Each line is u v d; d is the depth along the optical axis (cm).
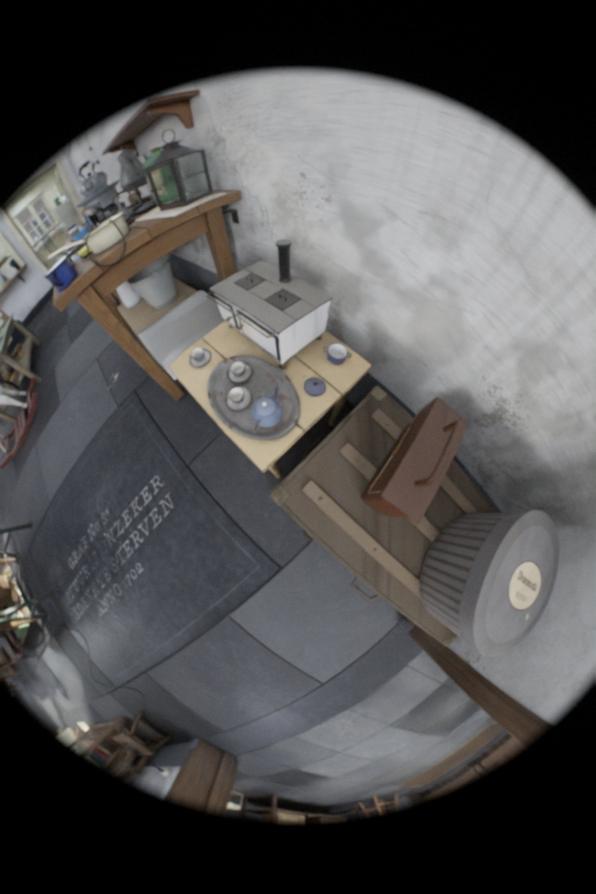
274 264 65.8
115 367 116.8
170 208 34.8
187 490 97.8
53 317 145.9
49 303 160.9
